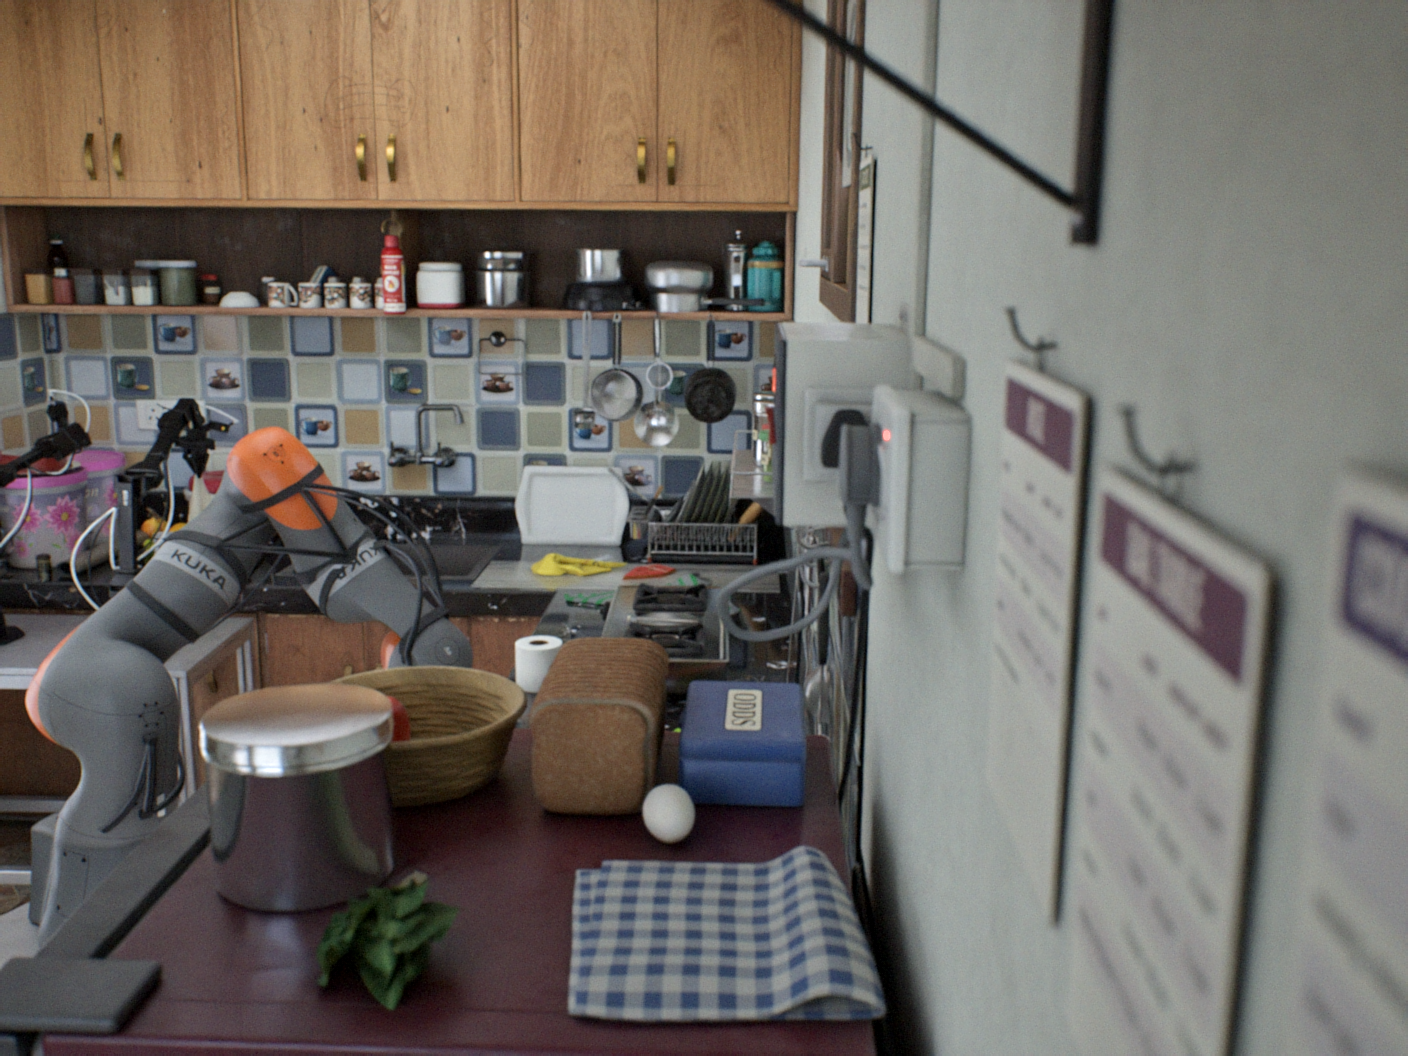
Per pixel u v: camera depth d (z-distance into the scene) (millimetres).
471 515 4433
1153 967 385
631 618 3128
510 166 3817
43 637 3583
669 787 1088
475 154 3814
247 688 3787
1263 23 327
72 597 3862
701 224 4223
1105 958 437
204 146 3840
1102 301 474
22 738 3987
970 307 762
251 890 960
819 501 995
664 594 3365
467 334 4326
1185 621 359
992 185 698
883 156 1297
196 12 3765
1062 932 518
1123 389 445
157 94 3816
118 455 4388
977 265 741
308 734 953
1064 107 538
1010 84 653
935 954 858
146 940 923
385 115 3802
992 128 701
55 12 3781
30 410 4265
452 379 4358
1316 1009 275
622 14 3719
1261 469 324
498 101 3781
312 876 959
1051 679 519
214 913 961
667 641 2982
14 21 3790
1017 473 589
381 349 4347
